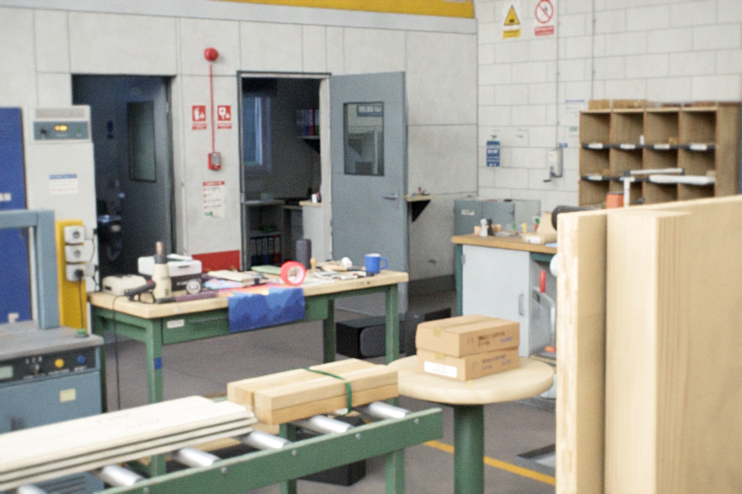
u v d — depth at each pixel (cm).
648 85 940.6
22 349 437.8
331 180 979.5
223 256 911.9
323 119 977.0
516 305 702.3
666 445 80.5
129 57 843.4
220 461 293.1
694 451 91.6
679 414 81.3
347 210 961.3
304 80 1287.4
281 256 1237.1
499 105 1072.4
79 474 459.4
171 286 513.4
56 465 279.7
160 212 902.6
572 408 81.3
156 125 895.8
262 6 918.5
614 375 81.6
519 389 366.3
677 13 913.5
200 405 321.7
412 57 1032.0
